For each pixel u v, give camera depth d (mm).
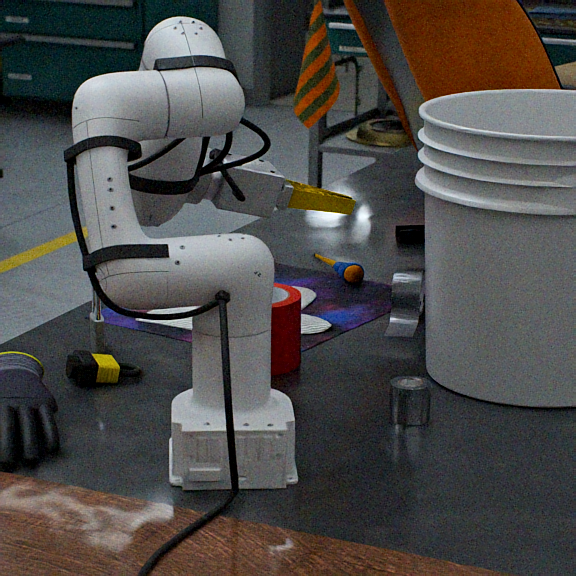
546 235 1867
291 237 2676
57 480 1742
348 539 1613
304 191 2012
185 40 1752
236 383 1721
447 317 1975
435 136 1917
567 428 1896
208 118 1720
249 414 1735
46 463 1785
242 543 1601
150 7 6844
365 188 3003
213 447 1703
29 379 1899
